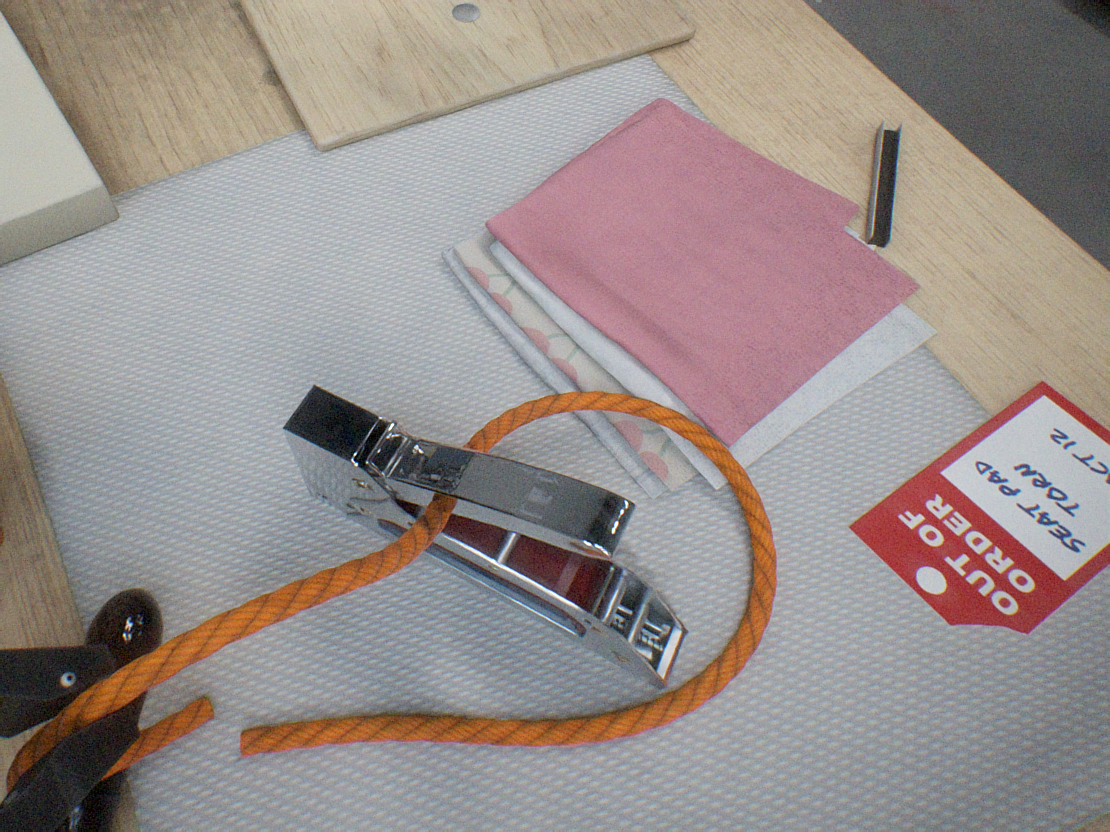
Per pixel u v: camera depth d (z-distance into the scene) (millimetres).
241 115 634
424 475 391
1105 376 539
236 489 498
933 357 542
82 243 578
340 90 630
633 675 454
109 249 576
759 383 519
